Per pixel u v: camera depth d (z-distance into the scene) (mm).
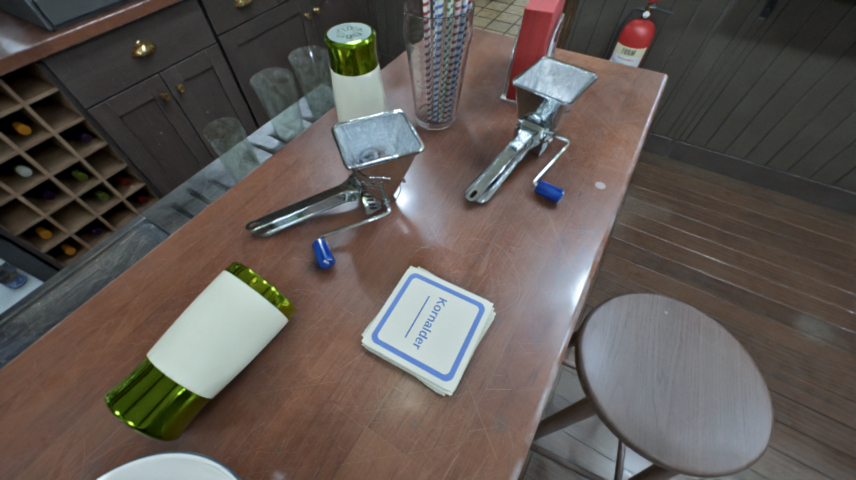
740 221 1783
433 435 275
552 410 1285
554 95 449
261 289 280
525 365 305
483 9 3350
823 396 1292
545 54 516
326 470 263
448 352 305
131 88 1348
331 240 390
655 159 2064
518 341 318
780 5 1416
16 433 283
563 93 442
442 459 266
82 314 343
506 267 365
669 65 1750
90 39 1190
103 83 1269
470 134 495
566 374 1358
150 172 1537
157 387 244
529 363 306
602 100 537
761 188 1910
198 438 278
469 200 404
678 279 1592
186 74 1494
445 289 342
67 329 334
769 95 1629
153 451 273
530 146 440
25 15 1127
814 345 1403
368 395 294
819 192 1790
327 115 529
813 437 1216
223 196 434
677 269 1623
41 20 1083
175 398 248
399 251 379
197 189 725
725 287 1563
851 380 1323
